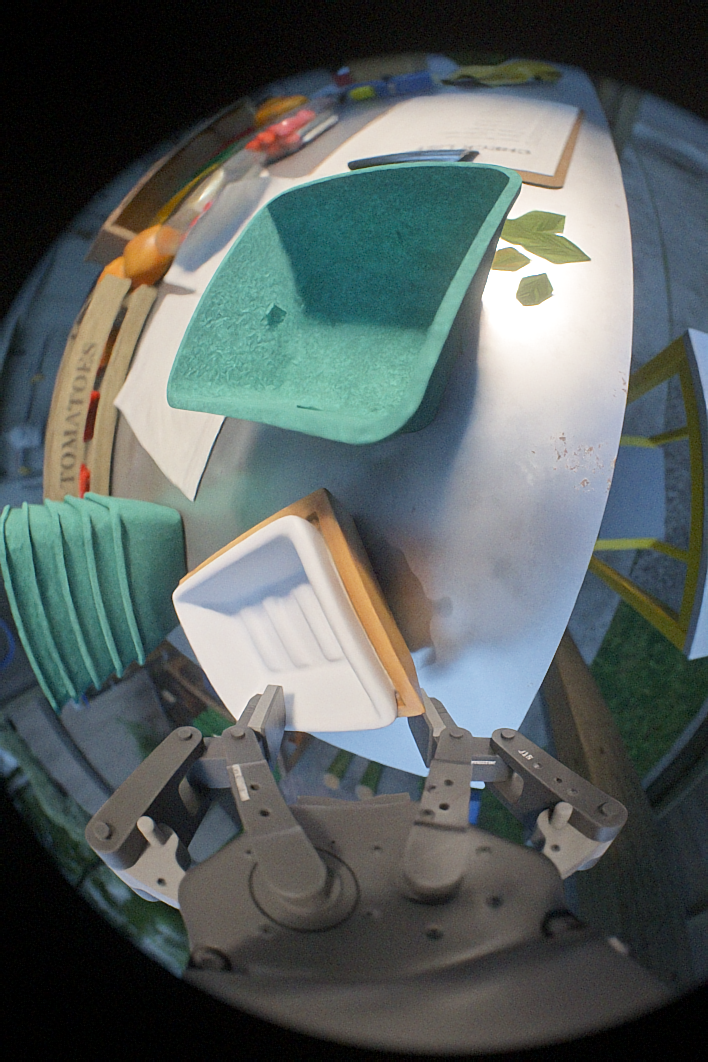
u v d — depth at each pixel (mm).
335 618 85
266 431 127
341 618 86
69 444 91
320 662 123
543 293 92
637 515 612
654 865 127
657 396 790
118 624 90
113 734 866
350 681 112
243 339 81
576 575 120
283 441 127
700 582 208
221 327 68
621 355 95
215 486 139
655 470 580
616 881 124
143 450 148
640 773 1151
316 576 83
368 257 87
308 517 94
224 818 2044
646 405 808
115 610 88
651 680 1023
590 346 97
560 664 588
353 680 112
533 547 120
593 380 100
